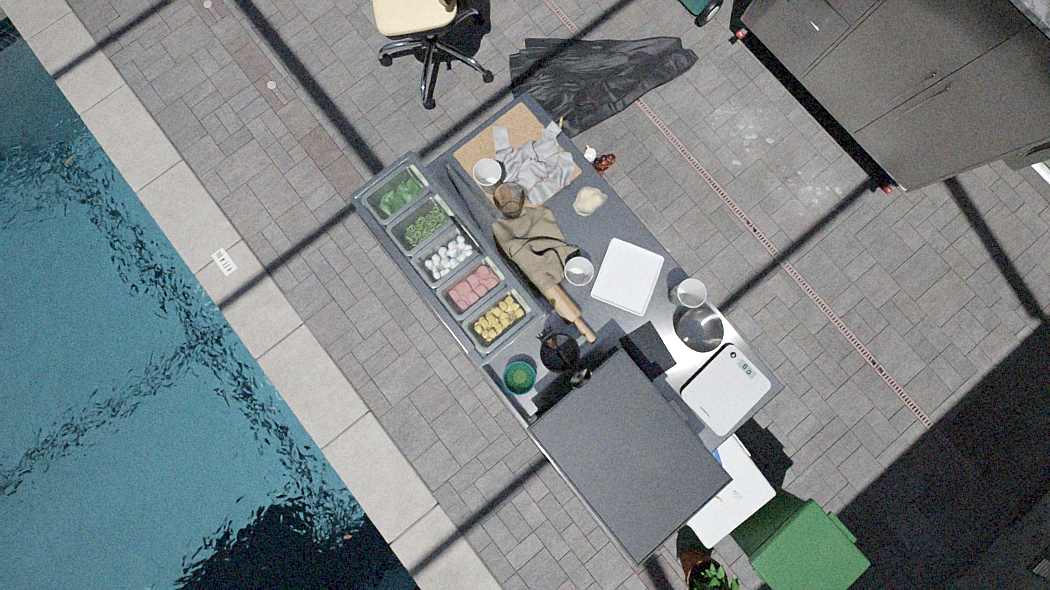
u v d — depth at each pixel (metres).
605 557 1.883
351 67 2.176
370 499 1.912
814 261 2.053
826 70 1.873
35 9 2.214
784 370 1.988
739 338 1.102
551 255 1.066
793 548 1.440
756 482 1.543
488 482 1.922
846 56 1.763
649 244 1.133
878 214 2.084
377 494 1.915
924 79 1.549
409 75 2.170
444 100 2.153
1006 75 1.385
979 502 1.915
